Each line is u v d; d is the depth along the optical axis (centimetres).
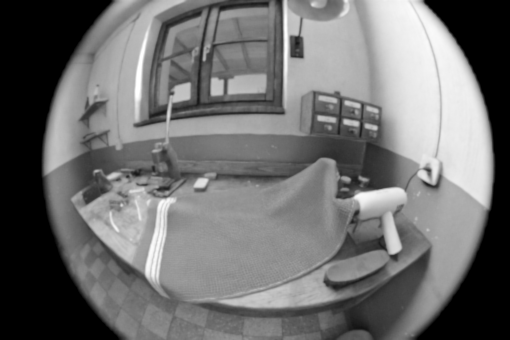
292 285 19.6
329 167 37.0
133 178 56.6
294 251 27.4
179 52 56.0
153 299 41.4
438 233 14.7
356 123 46.1
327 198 33.4
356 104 43.4
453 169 12.6
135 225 27.0
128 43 33.6
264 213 40.9
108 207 28.4
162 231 27.9
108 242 15.8
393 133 43.1
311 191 38.5
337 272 17.9
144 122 57.9
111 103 51.7
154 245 22.9
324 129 47.5
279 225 36.0
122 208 31.5
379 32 28.6
